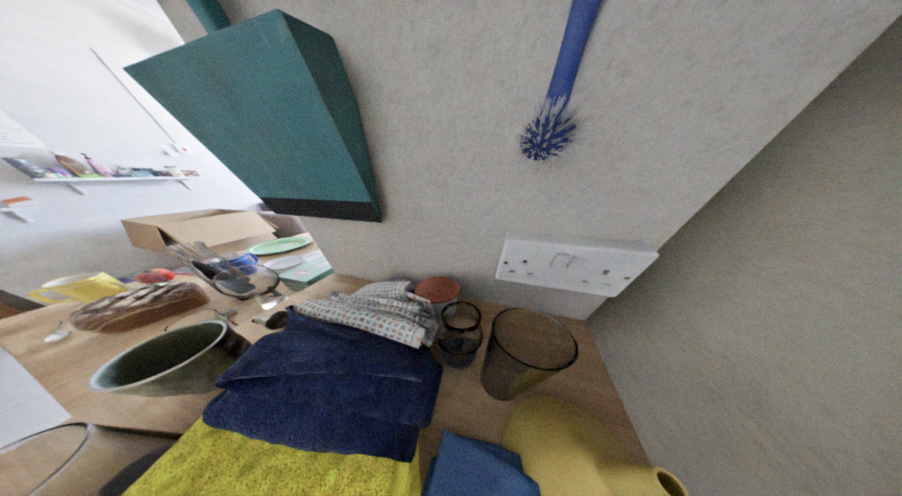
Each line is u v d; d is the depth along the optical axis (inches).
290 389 5.41
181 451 4.80
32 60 44.97
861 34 3.76
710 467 5.72
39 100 46.47
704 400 6.23
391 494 4.54
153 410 7.45
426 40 5.62
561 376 8.60
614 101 5.33
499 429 6.84
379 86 6.76
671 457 6.78
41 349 14.28
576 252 7.35
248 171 10.06
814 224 4.86
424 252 12.09
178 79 6.88
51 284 17.87
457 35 5.37
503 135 6.64
